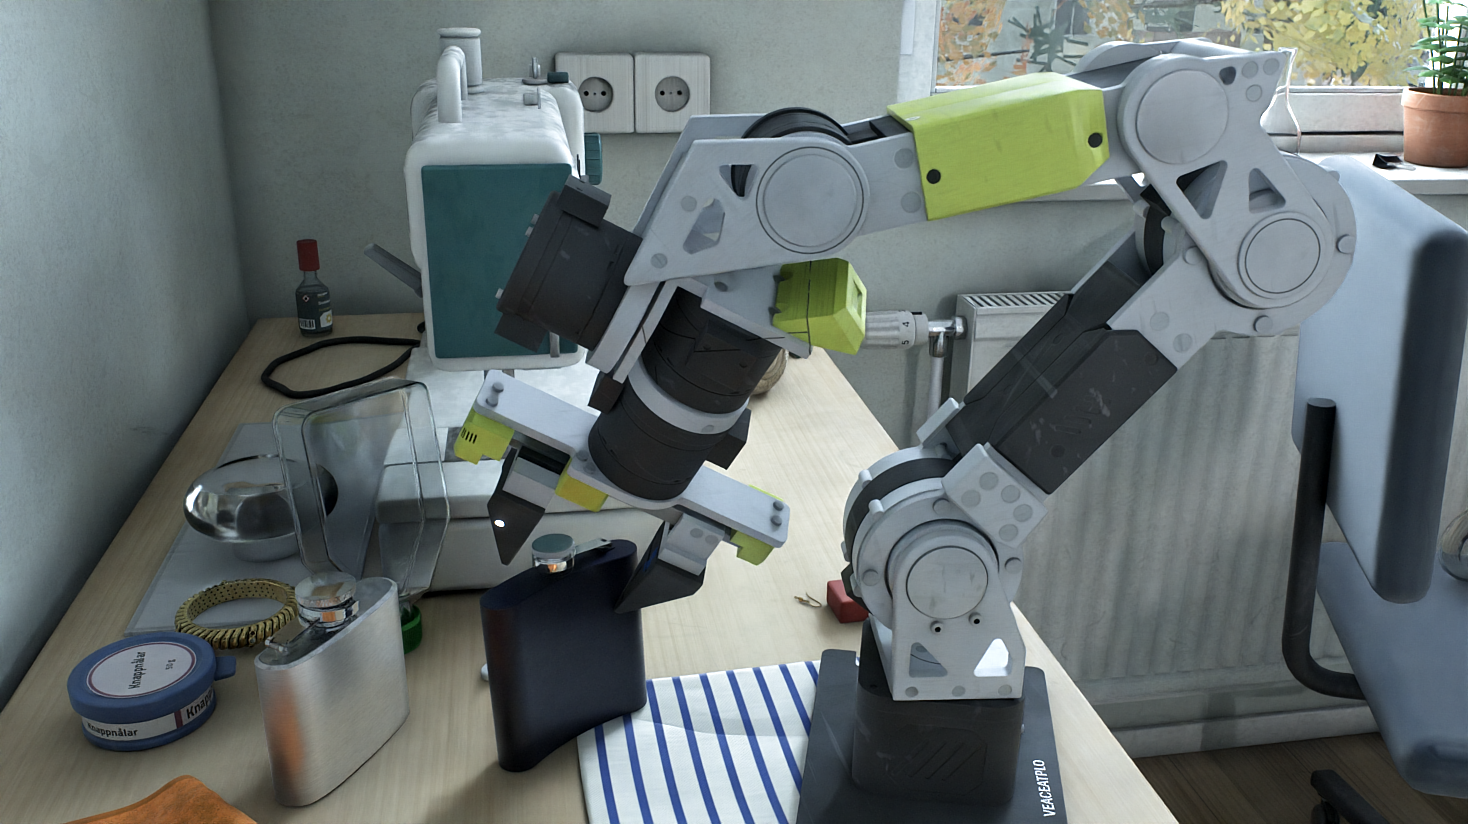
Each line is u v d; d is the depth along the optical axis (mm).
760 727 666
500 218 749
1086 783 627
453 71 809
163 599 779
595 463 573
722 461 572
